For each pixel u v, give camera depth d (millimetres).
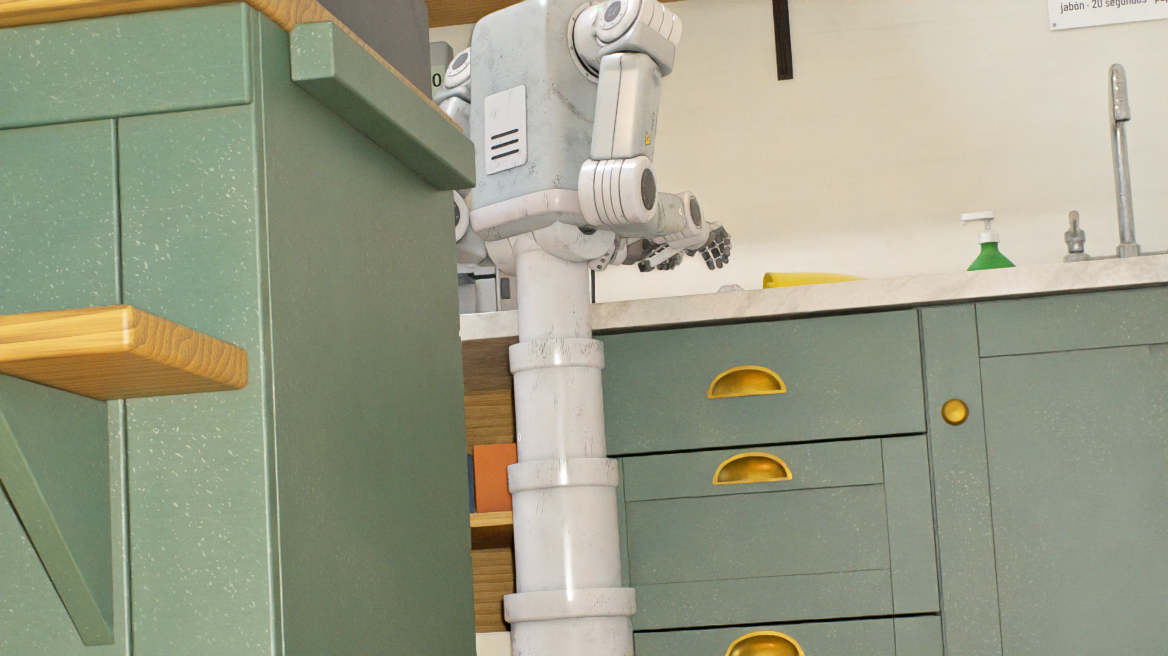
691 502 3267
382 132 1920
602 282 3878
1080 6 3787
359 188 1903
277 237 1690
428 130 1995
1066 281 3182
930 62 3824
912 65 3829
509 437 3861
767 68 3872
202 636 1625
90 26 1685
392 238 1986
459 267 3539
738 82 3878
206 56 1666
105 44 1681
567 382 3052
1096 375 3188
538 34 3084
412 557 1966
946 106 3810
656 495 3270
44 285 1679
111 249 1673
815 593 3213
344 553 1784
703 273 3849
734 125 3871
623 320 3288
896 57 3835
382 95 1863
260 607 1620
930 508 3198
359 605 1810
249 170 1662
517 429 3084
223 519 1633
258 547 1626
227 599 1625
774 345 3266
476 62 3171
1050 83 3784
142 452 1650
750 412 3260
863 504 3224
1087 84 3773
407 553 1952
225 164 1666
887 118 3825
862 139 3828
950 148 3800
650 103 3014
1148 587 3140
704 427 3269
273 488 1639
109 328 1439
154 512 1643
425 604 1993
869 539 3216
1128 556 3150
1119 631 3140
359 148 1912
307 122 1782
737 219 3850
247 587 1624
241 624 1621
